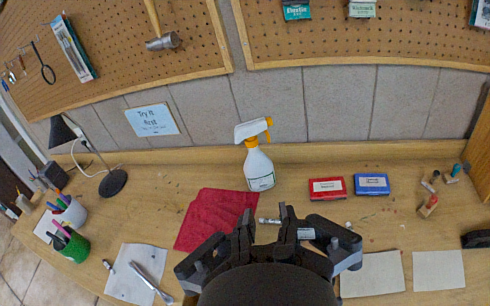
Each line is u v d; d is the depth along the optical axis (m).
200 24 0.448
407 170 0.564
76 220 0.654
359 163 0.632
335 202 0.559
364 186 0.547
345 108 0.560
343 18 0.381
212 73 0.531
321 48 0.440
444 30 0.320
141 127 0.745
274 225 0.553
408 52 0.390
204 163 0.777
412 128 0.548
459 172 0.494
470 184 0.452
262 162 0.576
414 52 0.383
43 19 0.444
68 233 0.563
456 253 0.346
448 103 0.458
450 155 0.537
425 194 0.490
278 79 0.543
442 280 0.319
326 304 0.073
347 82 0.507
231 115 0.651
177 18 0.442
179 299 0.445
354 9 0.328
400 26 0.355
